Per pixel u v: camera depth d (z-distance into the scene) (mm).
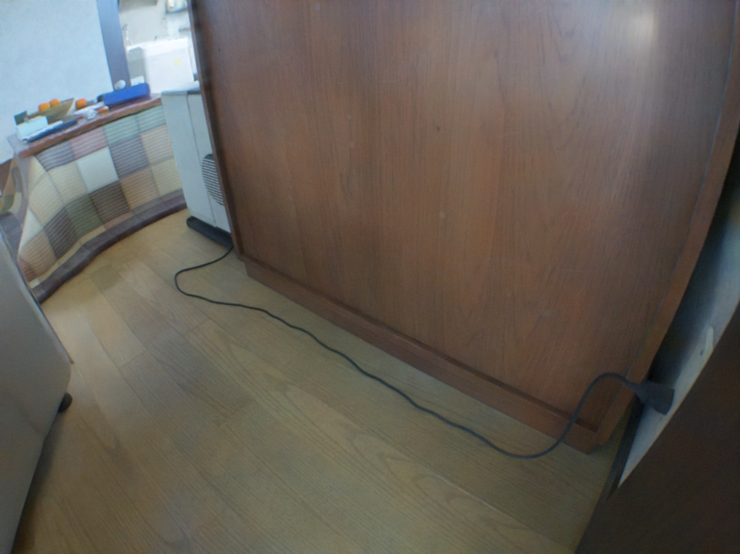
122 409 644
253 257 911
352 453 581
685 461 210
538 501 493
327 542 468
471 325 577
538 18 318
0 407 424
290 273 835
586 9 285
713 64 237
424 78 431
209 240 1135
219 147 780
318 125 576
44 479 508
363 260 662
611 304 416
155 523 476
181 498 513
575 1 287
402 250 594
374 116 504
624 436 537
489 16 346
